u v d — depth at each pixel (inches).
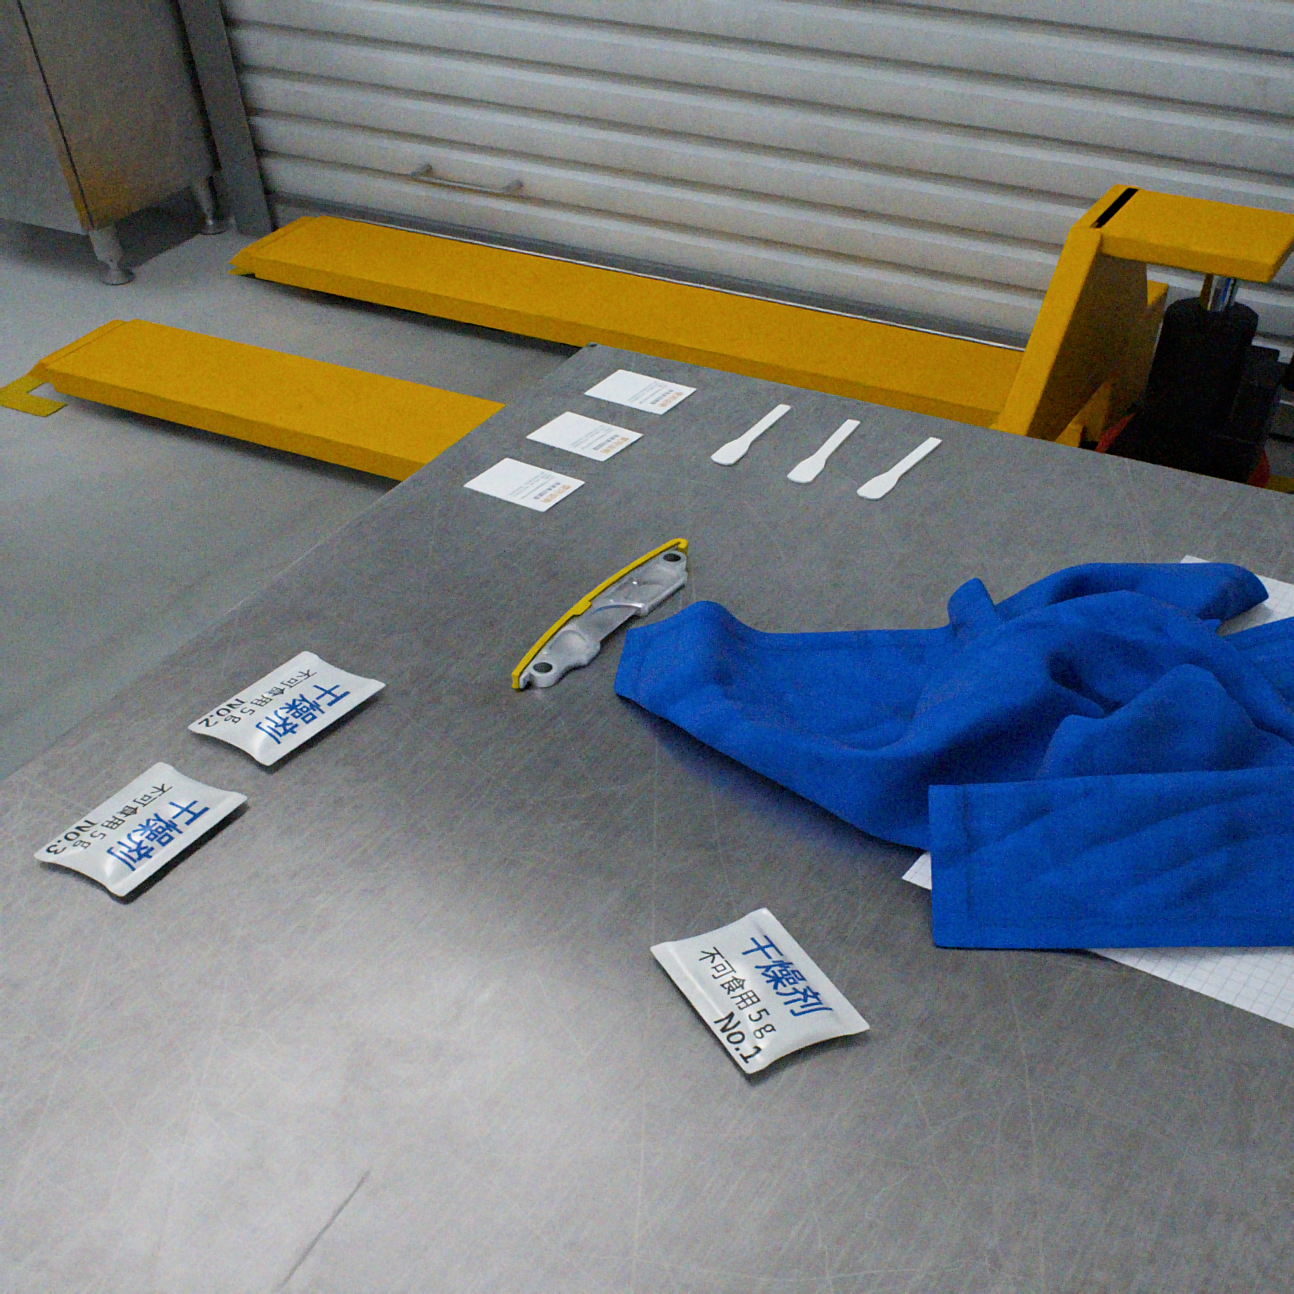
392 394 78.14
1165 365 63.26
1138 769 21.04
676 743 23.67
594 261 89.90
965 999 19.96
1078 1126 18.52
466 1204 17.93
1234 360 62.28
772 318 83.17
